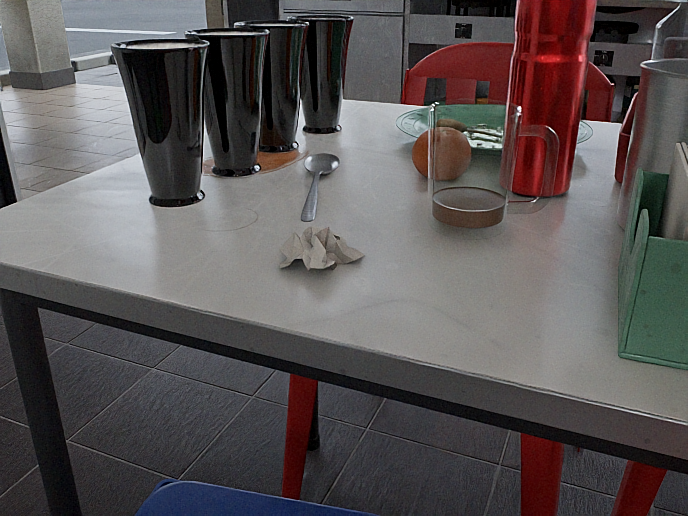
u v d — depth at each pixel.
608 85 1.086
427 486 1.285
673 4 2.923
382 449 1.383
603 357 0.382
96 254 0.518
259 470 1.326
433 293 0.456
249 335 0.426
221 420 1.472
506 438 1.416
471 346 0.394
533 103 0.598
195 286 0.467
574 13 0.559
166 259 0.509
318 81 0.832
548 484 0.914
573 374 0.367
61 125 4.110
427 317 0.426
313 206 0.604
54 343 1.766
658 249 0.347
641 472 1.015
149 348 1.744
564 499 1.251
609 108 1.085
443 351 0.389
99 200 0.634
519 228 0.566
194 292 0.458
